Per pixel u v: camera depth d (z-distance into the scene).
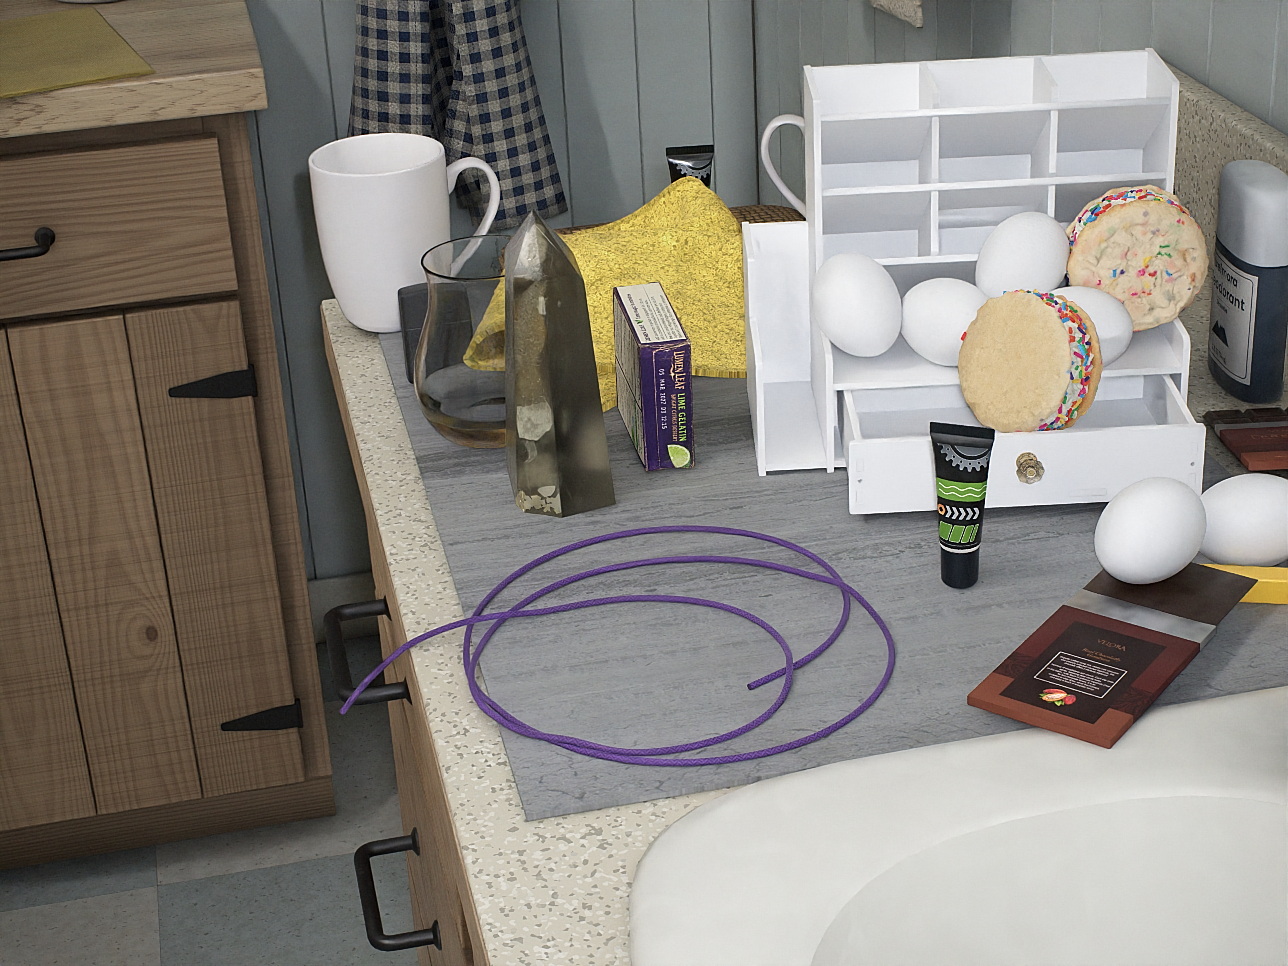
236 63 1.932
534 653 1.005
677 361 1.137
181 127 1.949
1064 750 0.898
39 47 2.002
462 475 1.172
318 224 1.330
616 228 1.417
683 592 1.048
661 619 1.027
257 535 2.109
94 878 2.292
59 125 1.900
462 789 0.916
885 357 1.159
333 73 2.416
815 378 1.207
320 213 1.321
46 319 1.988
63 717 2.146
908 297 1.141
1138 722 0.913
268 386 2.069
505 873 0.863
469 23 2.250
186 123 1.948
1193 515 0.990
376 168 1.372
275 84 2.408
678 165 1.393
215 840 2.342
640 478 1.159
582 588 1.057
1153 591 0.997
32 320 1.988
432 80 2.316
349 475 2.624
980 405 1.096
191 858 2.315
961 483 1.014
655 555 1.082
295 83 2.412
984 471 1.011
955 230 1.214
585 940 0.824
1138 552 0.982
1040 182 1.145
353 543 2.662
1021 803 0.869
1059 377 1.062
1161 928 0.890
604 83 2.488
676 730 0.942
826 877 0.831
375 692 1.211
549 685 0.979
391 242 1.312
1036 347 1.071
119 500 2.063
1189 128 1.391
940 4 1.876
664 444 1.155
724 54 2.503
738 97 2.529
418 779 1.280
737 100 2.530
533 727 0.950
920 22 1.664
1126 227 1.119
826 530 1.097
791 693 0.964
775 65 2.429
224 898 2.251
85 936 2.206
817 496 1.131
